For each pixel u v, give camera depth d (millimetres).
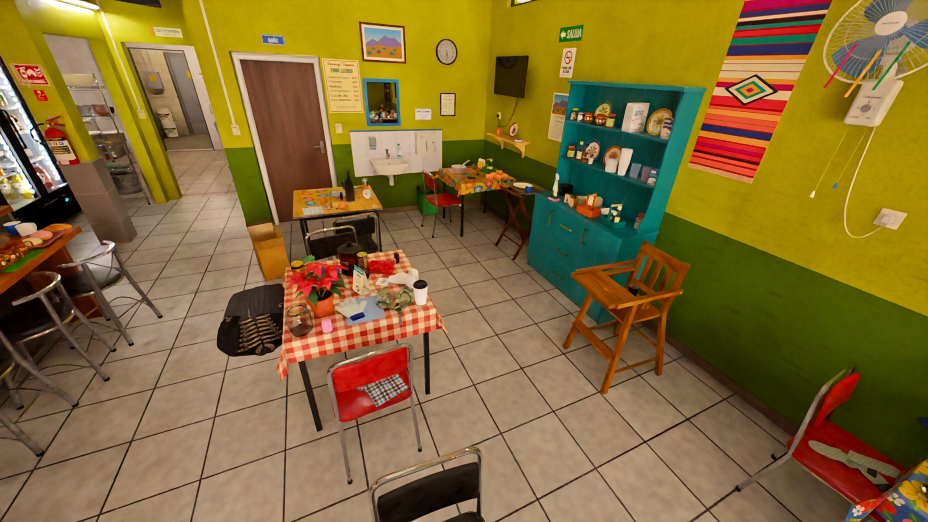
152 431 2003
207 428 2034
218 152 8132
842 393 1581
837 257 1840
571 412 2246
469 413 2204
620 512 1738
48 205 4127
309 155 4478
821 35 1758
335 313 1876
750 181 2147
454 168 4551
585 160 3223
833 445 1627
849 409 1896
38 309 2132
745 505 1794
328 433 2041
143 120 4749
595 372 2562
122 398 2186
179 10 4425
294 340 1678
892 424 1752
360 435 2039
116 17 4228
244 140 4041
